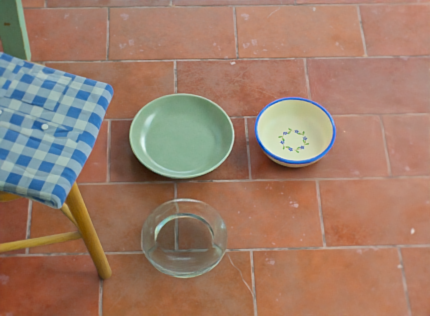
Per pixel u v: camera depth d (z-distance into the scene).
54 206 1.667
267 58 2.454
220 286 2.090
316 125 2.318
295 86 2.404
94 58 2.439
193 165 2.250
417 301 2.081
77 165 1.695
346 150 2.299
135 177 2.242
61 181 1.669
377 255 2.142
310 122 2.324
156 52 2.455
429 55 2.472
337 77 2.423
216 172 2.255
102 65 2.427
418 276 2.115
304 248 2.149
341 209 2.206
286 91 2.395
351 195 2.228
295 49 2.472
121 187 2.226
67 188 1.674
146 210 2.193
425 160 2.288
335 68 2.440
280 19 2.528
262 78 2.416
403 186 2.245
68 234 1.972
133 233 2.159
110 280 2.092
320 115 2.306
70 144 1.714
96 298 2.067
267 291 2.086
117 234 2.156
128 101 2.366
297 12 2.544
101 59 2.438
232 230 2.169
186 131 2.304
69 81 1.791
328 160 2.282
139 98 2.372
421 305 2.076
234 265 2.120
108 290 2.079
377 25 2.524
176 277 2.100
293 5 2.559
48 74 1.801
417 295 2.089
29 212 2.184
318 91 2.397
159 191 2.222
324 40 2.491
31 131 1.725
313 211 2.202
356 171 2.266
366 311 2.065
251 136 2.315
